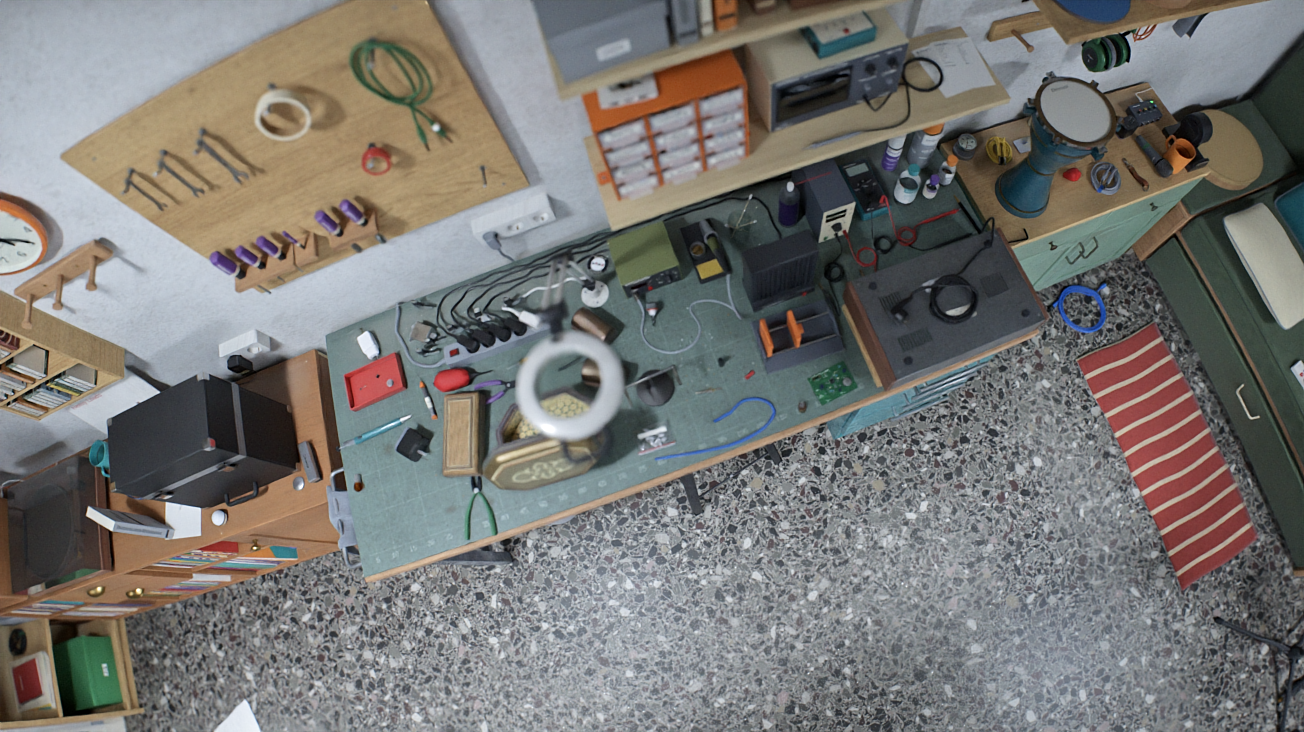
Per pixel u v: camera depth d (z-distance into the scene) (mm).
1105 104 1508
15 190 798
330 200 1189
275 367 1654
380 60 956
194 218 1054
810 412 1520
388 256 1477
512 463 1238
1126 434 2339
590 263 1666
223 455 1283
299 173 1090
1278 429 2072
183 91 821
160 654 2116
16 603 1380
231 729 2016
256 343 1492
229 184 1029
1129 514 2242
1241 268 2130
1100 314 2526
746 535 2282
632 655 2145
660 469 1484
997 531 2250
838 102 1293
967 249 1535
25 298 970
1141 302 2538
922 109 1331
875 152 1765
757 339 1561
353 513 1460
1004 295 1491
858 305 1493
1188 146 1842
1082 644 2090
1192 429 2331
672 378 1559
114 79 759
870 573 2220
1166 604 2115
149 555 1465
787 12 995
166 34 751
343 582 2241
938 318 1470
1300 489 2000
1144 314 2519
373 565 1416
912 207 1701
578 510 1456
